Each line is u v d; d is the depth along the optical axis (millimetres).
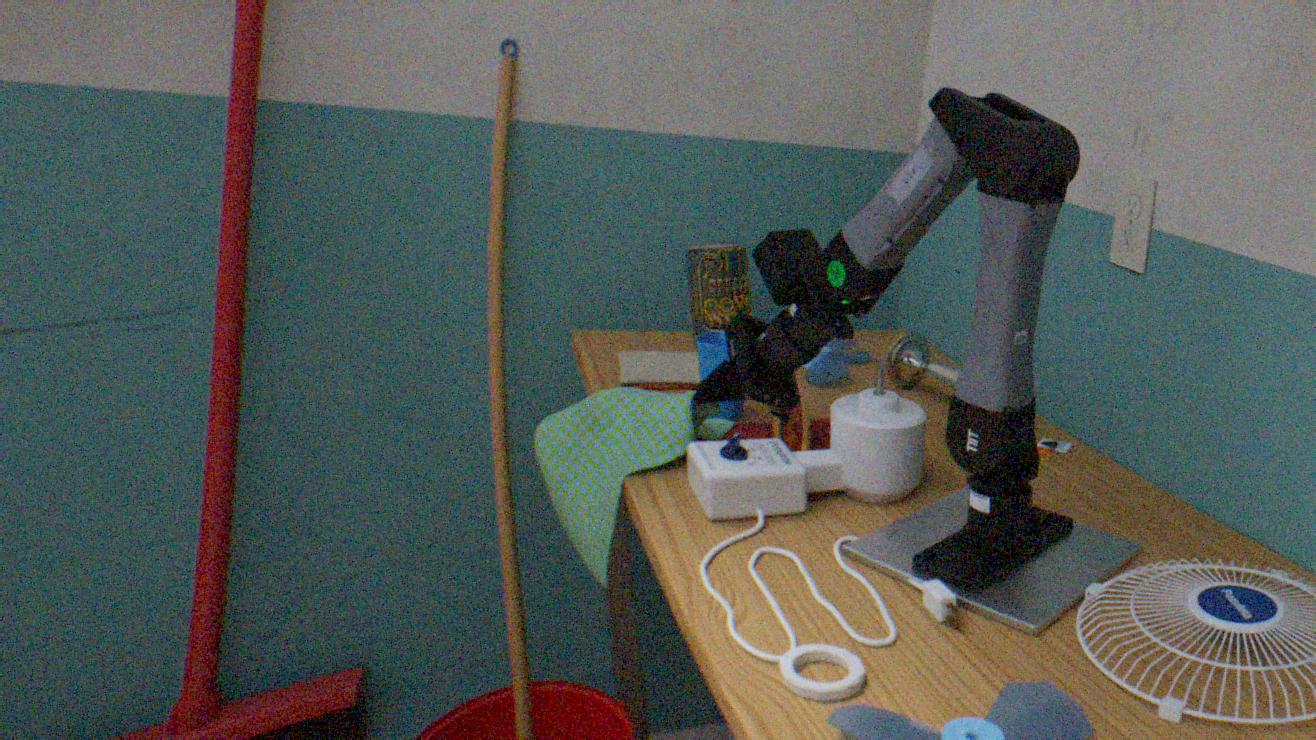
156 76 865
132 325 877
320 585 1013
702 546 757
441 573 1114
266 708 944
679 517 796
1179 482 1127
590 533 842
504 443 1069
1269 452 1029
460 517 1133
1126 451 1199
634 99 1304
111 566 894
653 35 1313
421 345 1085
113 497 887
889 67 1613
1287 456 1011
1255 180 1071
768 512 848
